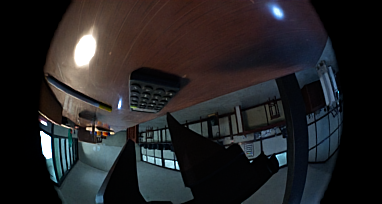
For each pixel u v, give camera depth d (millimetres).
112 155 5331
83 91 91
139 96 126
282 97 666
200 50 80
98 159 4231
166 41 67
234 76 120
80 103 120
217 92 163
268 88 1855
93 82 84
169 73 107
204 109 3034
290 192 336
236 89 156
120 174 67
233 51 80
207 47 77
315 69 693
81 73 59
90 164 3515
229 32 61
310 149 1286
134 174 85
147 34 57
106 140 5208
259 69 102
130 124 363
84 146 3468
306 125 385
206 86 142
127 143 96
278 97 2460
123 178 68
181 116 3609
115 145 5767
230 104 2786
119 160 74
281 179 1622
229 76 120
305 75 1061
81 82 72
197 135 52
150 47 69
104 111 190
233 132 3533
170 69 101
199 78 122
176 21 52
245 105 3010
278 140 2392
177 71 105
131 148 99
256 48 72
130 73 94
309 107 1340
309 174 747
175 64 94
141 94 118
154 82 103
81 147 3214
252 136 3056
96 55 53
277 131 2476
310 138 1394
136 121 317
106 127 427
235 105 2918
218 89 153
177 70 104
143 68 92
